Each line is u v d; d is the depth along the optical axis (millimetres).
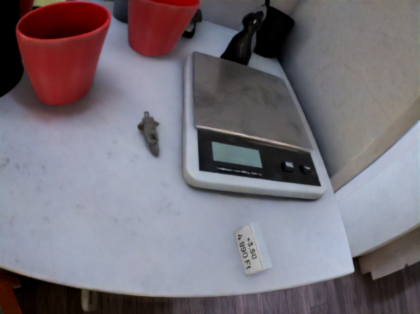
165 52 352
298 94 452
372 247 1160
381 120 265
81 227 175
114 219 192
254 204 256
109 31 353
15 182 167
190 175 226
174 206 221
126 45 343
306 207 281
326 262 243
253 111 308
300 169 285
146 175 229
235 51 385
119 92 278
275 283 209
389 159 1167
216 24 517
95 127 237
